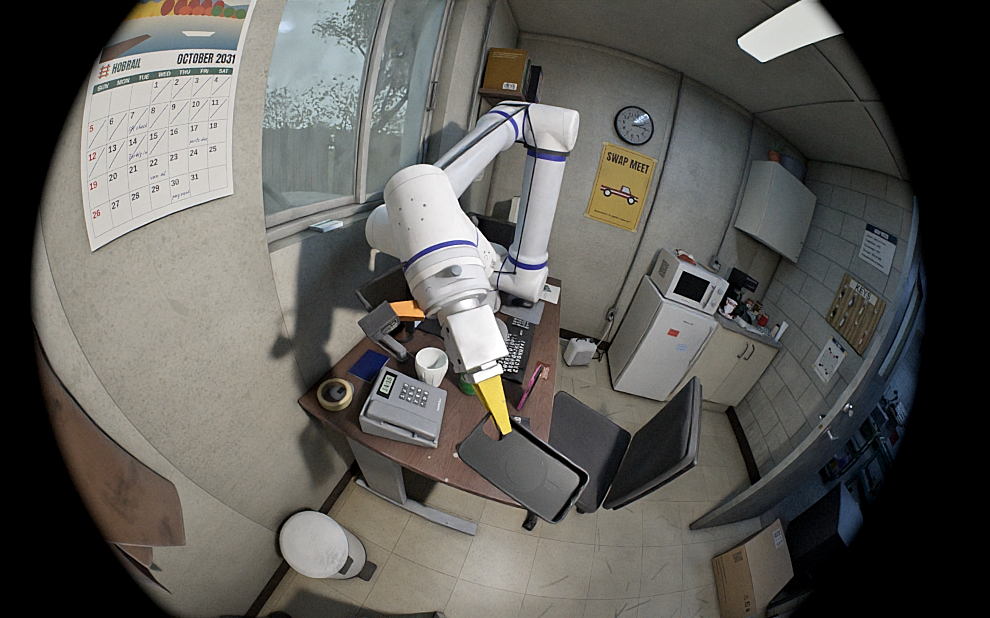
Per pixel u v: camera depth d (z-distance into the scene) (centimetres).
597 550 78.9
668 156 143.8
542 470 25.4
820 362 69.4
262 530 41.3
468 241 30.7
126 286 13.9
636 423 154.3
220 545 23.5
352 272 74.1
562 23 107.3
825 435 29.5
